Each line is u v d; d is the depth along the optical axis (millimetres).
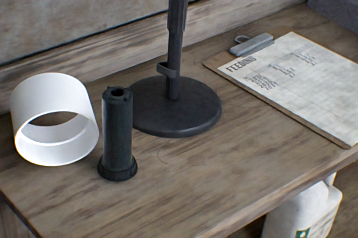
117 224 844
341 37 1255
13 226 1127
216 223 856
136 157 949
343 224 1697
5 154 937
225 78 1119
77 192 886
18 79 985
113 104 810
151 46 1133
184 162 946
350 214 1727
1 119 999
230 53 1180
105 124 842
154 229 841
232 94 1086
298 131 1019
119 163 885
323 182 1474
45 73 916
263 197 899
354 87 1115
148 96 1033
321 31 1269
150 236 832
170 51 962
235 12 1228
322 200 1459
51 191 884
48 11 971
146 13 1108
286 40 1225
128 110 825
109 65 1094
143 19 1112
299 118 1040
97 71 1084
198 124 996
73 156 933
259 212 973
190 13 1147
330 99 1083
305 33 1259
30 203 865
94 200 876
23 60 978
